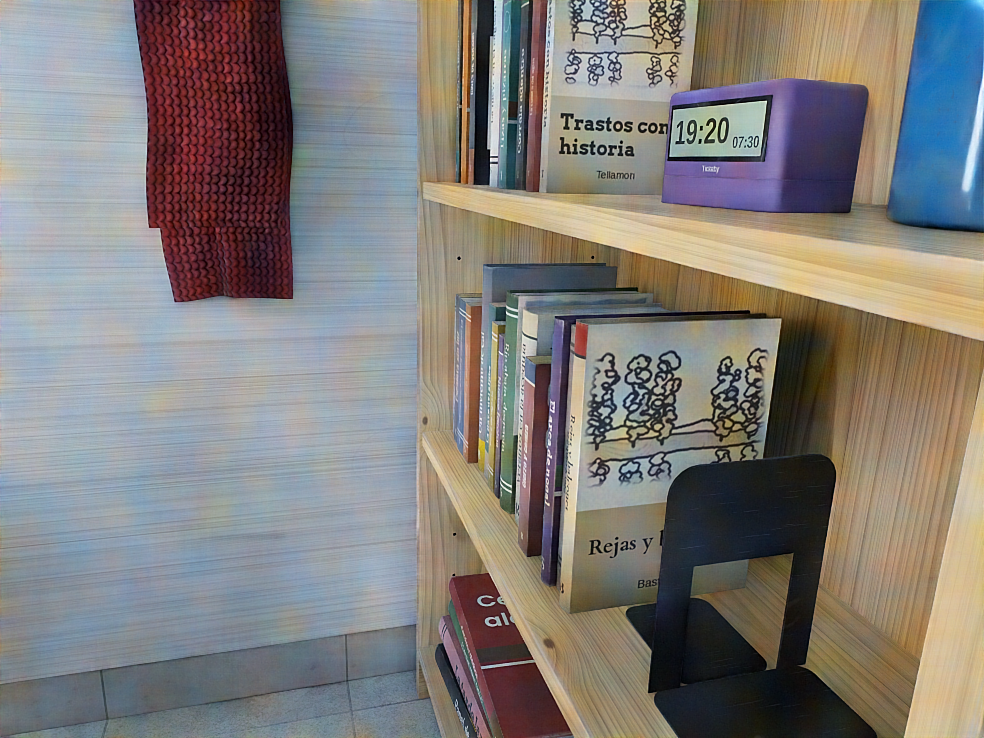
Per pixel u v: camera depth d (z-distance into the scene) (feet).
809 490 1.579
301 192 2.988
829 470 1.579
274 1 2.574
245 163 2.679
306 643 3.515
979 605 0.608
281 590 3.428
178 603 3.306
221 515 3.253
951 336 1.634
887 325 1.805
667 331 1.752
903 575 1.794
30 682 3.196
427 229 2.939
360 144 3.001
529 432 2.082
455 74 2.811
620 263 3.203
